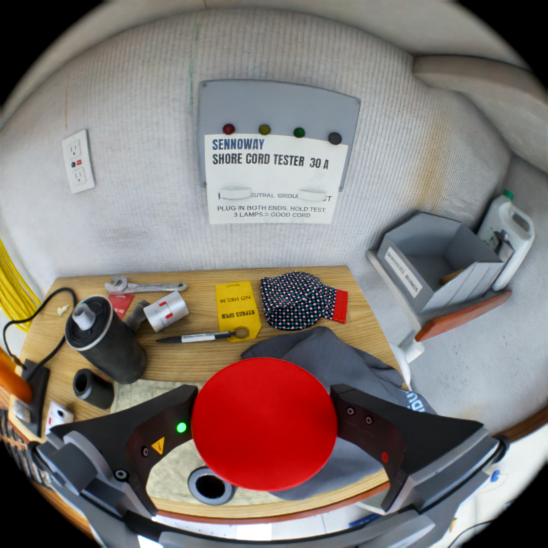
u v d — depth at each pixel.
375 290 0.571
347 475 0.148
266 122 0.201
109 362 0.164
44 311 0.243
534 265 0.263
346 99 0.186
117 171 0.236
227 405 0.085
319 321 0.345
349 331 0.333
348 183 0.333
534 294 0.261
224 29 0.122
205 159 0.219
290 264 0.446
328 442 0.076
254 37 0.141
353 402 0.082
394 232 0.388
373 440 0.064
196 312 0.332
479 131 0.235
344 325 0.342
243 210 0.280
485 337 0.465
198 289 0.371
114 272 0.370
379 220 0.399
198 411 0.080
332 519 0.384
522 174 0.243
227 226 0.357
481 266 0.246
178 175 0.275
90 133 0.170
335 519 0.382
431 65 0.127
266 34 0.139
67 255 0.301
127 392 0.200
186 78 0.171
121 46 0.081
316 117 0.202
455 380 0.572
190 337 0.283
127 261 0.360
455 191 0.360
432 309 0.307
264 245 0.400
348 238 0.421
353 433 0.076
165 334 0.290
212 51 0.148
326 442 0.076
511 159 0.268
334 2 0.068
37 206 0.193
